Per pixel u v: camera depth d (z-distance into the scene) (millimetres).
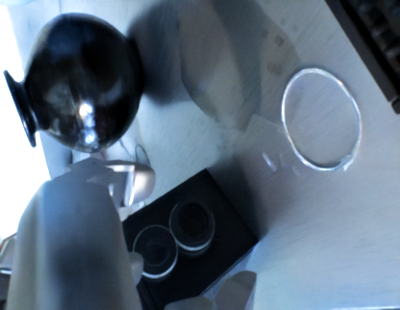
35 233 96
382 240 186
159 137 424
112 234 107
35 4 603
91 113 333
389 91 142
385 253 188
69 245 95
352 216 199
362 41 145
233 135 279
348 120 180
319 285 247
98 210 114
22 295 85
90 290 88
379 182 176
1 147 928
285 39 197
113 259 99
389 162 167
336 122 187
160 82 367
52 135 355
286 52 200
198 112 317
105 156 740
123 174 197
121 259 101
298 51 193
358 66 165
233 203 317
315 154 208
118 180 169
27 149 1023
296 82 201
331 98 184
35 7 608
